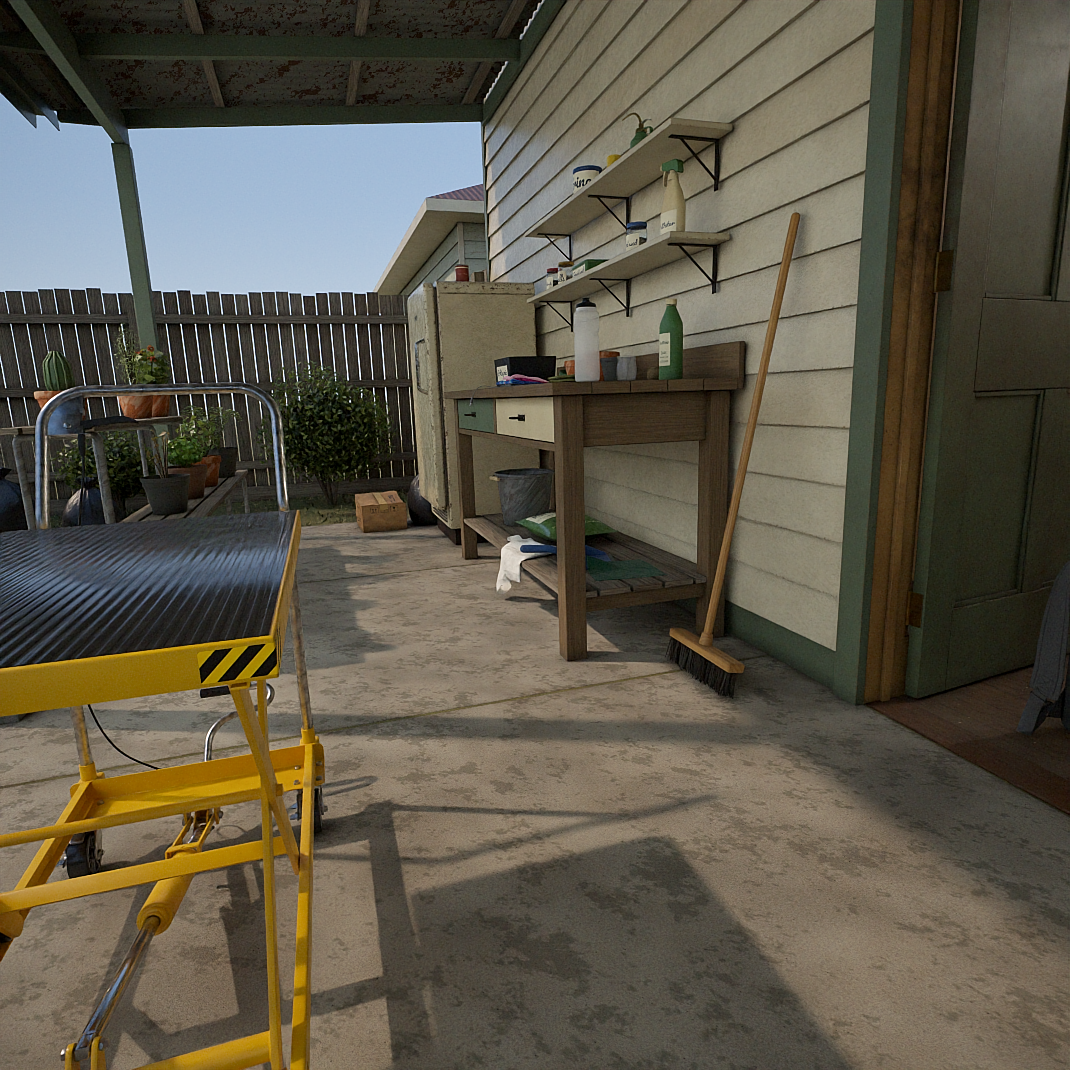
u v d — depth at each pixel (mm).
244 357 5706
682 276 2394
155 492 2320
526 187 3877
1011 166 1597
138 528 1078
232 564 813
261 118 4071
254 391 1314
